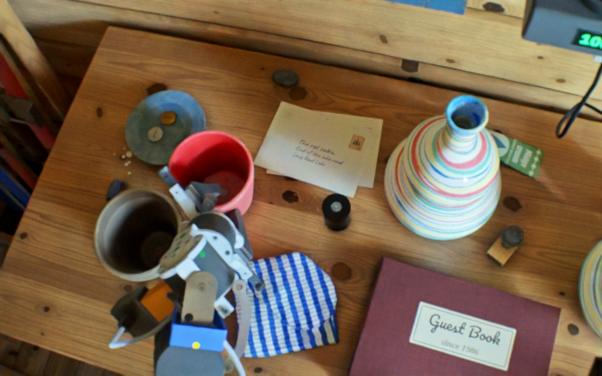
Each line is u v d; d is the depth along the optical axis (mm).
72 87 1295
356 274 790
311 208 828
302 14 837
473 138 615
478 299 741
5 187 1769
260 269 790
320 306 770
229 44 961
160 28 969
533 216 800
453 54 827
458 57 830
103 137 892
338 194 763
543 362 707
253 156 862
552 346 713
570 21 518
